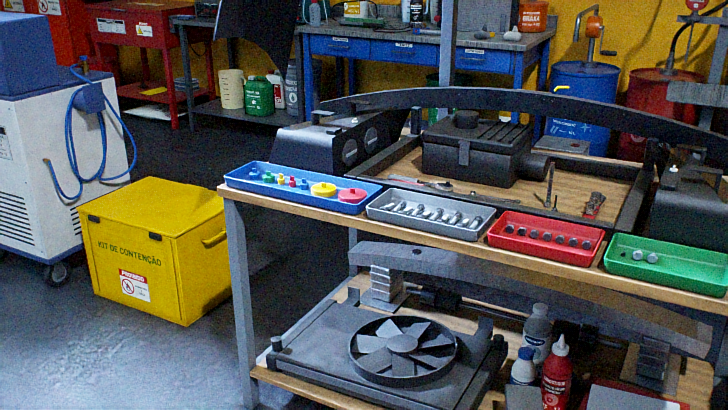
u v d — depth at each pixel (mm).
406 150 2094
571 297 2094
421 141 2168
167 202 2725
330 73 4942
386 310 2419
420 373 1941
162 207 2678
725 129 3242
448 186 1809
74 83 2734
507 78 4291
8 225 2840
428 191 1718
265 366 2125
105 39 5105
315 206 1721
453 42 2100
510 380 1953
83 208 2673
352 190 1753
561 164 1964
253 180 1893
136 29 4905
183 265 2520
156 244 2516
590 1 3880
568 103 1919
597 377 2007
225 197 1859
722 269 1397
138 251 2587
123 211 2643
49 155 2694
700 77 3529
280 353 2076
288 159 1912
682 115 3442
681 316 2043
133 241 2579
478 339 2088
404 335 2065
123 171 3058
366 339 2079
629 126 1859
